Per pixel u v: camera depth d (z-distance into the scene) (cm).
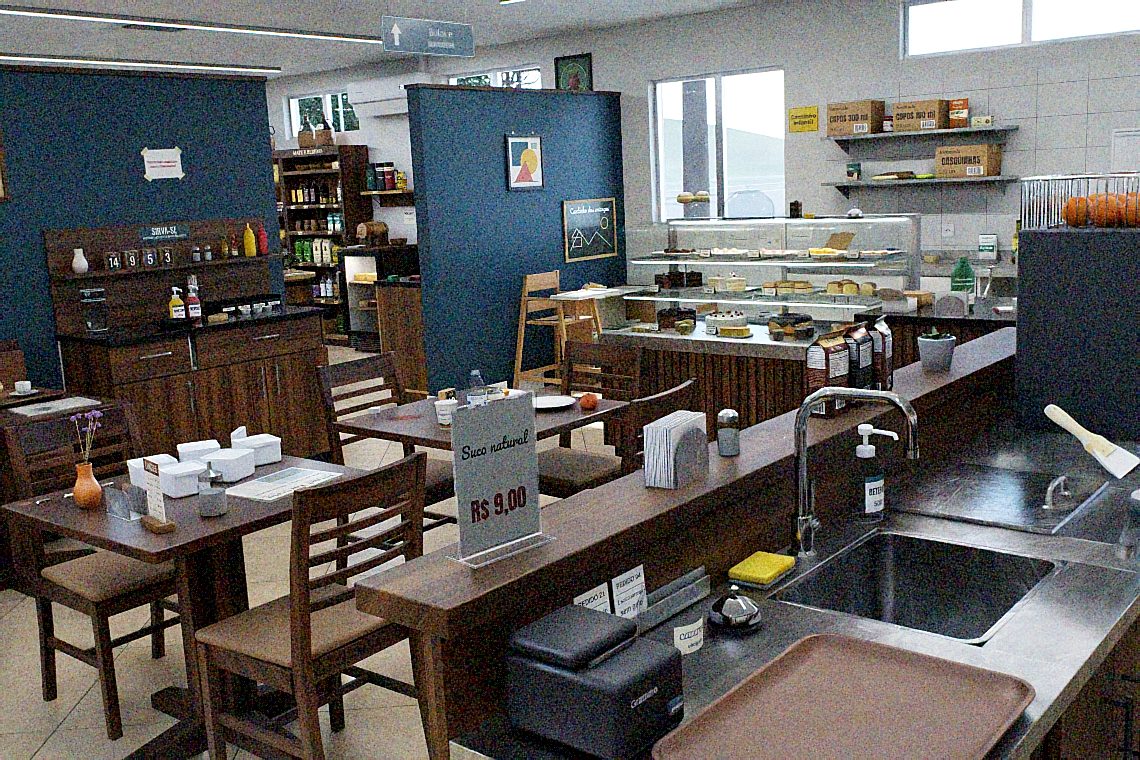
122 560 351.7
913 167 758.2
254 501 304.9
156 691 363.2
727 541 187.6
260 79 640.6
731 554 189.0
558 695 133.6
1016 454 258.1
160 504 280.9
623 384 606.4
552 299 788.5
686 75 860.4
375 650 292.5
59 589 338.8
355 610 300.6
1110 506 217.4
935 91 740.2
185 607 317.4
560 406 402.0
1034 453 258.3
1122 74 668.4
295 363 614.8
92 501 305.2
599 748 130.7
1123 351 262.5
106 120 573.6
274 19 771.3
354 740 324.5
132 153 585.7
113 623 423.1
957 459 256.3
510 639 138.2
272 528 531.5
